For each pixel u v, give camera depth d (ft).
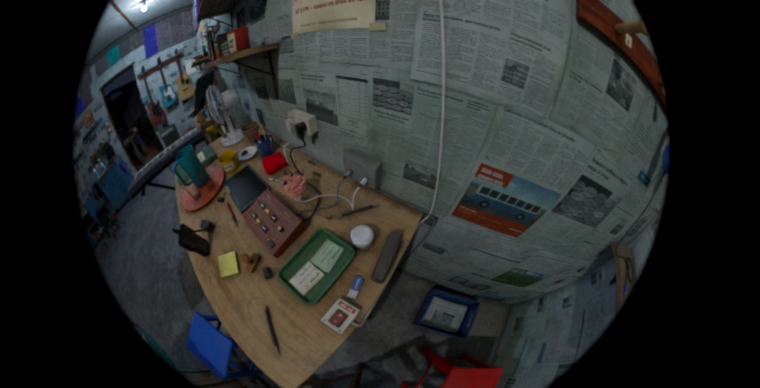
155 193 3.431
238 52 1.189
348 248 1.325
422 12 0.774
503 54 0.658
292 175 1.617
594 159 0.447
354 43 1.126
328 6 1.032
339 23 1.082
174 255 2.011
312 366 0.428
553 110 0.595
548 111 0.625
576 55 0.347
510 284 1.520
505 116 0.824
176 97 5.207
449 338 1.643
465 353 1.206
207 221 1.241
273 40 1.577
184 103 6.013
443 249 1.891
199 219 1.296
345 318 0.789
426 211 1.635
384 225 1.580
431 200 1.543
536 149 0.767
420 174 1.456
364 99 1.369
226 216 1.447
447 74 0.912
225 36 1.651
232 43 1.223
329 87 1.504
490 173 1.062
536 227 0.958
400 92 1.164
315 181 2.037
